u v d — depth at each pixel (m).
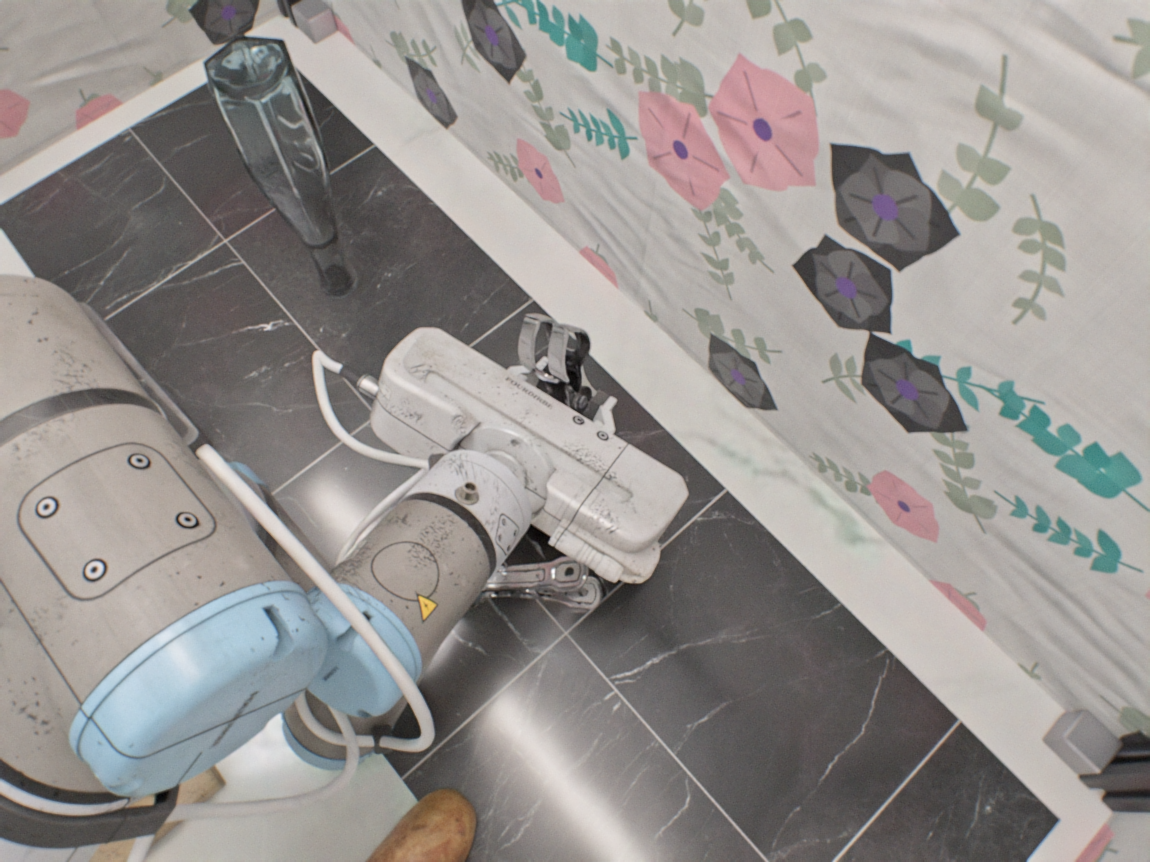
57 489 0.233
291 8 0.769
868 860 0.503
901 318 0.428
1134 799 0.485
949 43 0.309
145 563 0.227
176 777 0.244
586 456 0.497
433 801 0.484
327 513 0.592
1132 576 0.411
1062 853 0.505
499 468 0.444
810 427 0.571
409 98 0.754
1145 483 0.368
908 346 0.438
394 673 0.302
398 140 0.734
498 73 0.598
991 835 0.508
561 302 0.666
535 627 0.560
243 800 0.518
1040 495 0.429
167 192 0.708
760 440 0.618
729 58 0.406
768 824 0.511
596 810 0.514
